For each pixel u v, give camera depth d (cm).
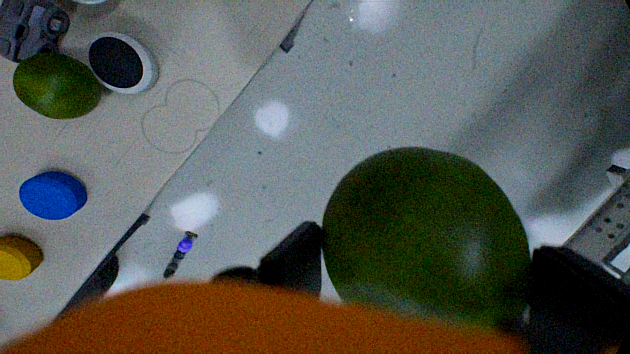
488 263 5.9
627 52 138.3
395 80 125.9
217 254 149.5
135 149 35.3
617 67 140.8
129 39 28.5
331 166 138.6
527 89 138.0
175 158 36.5
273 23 31.9
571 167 162.3
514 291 6.1
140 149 35.4
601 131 155.3
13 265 35.9
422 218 6.3
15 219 36.6
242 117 121.9
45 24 26.4
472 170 7.5
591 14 127.6
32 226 37.3
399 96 129.2
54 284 41.3
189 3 30.1
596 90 144.3
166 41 31.1
